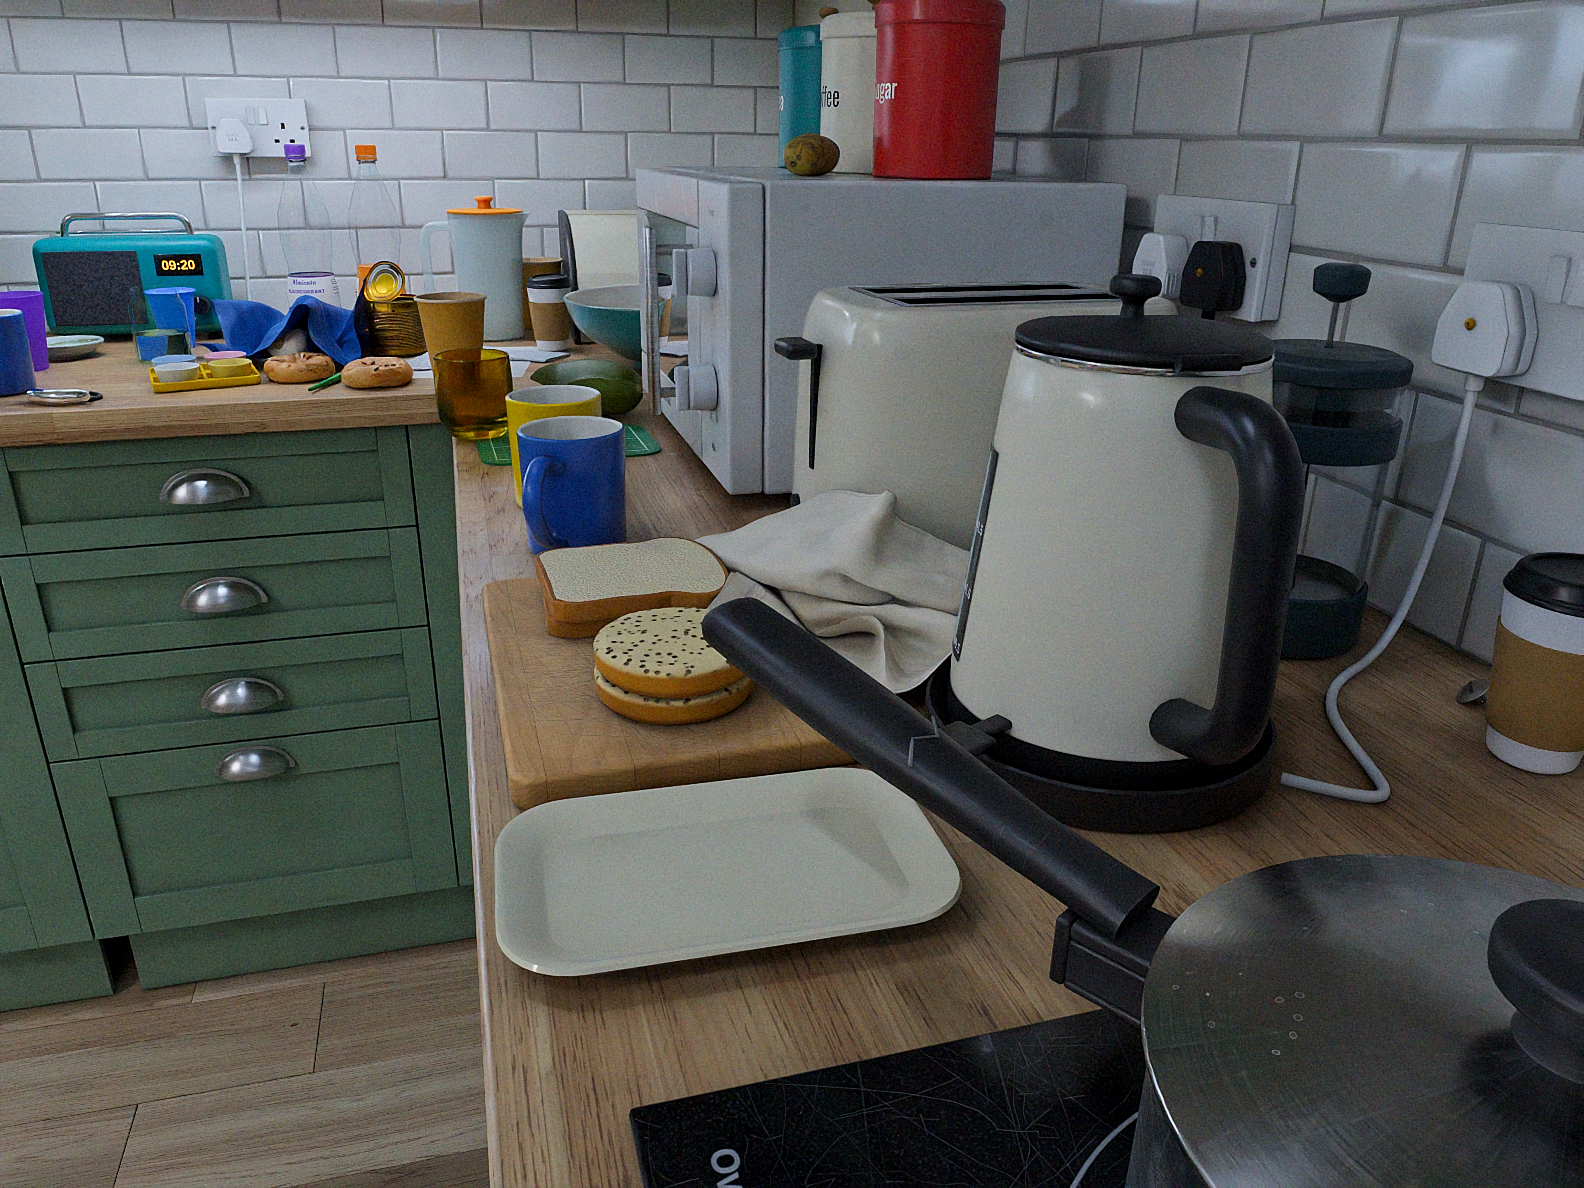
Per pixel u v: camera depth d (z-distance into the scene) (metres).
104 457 1.363
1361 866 0.326
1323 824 0.538
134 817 1.541
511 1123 0.368
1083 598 0.512
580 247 1.757
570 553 0.746
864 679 0.382
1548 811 0.551
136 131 1.732
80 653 1.437
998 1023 0.414
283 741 1.554
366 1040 1.619
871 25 1.045
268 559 1.461
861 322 0.729
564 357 1.641
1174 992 0.278
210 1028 1.633
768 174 1.029
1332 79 0.783
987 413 0.744
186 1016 1.654
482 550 0.877
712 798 0.531
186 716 1.512
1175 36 0.948
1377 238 0.759
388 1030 1.638
